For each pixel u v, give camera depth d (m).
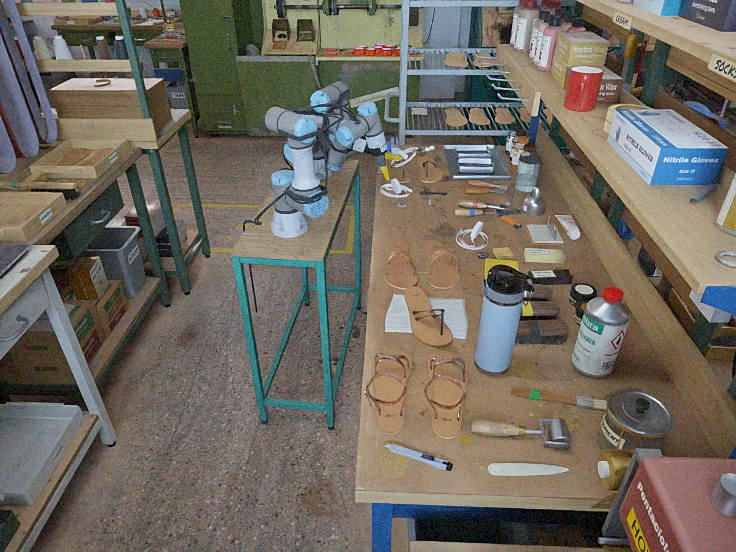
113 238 2.671
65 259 2.035
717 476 0.556
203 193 4.138
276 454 2.123
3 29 2.180
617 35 1.717
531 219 1.818
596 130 1.266
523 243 1.686
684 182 1.004
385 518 1.064
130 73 6.156
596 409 1.119
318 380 2.460
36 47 2.342
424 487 0.970
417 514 1.124
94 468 2.077
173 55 4.766
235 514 1.912
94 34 5.385
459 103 2.752
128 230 2.644
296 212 1.839
